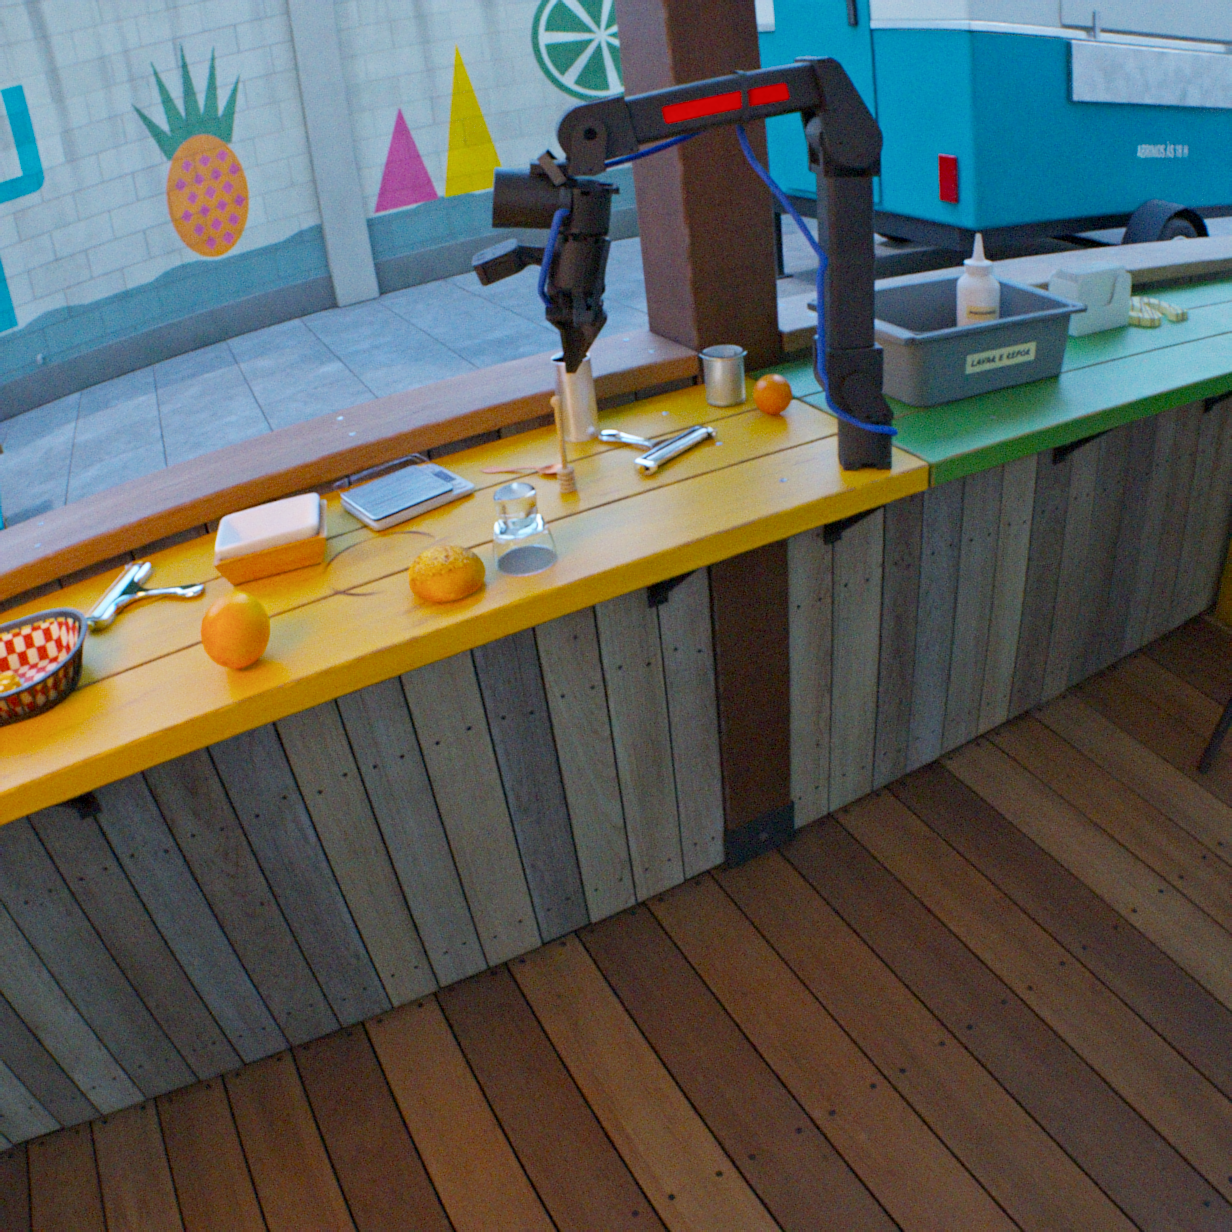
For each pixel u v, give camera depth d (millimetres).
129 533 1071
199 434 4380
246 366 5275
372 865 1494
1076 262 1683
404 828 1490
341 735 1363
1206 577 2329
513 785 1554
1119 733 2069
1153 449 1957
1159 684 2191
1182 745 2007
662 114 845
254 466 1153
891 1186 1304
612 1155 1404
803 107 852
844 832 1933
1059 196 4096
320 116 5425
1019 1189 1261
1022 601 1961
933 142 3899
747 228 1272
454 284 6269
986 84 3589
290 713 859
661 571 979
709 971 1689
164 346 5740
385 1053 1592
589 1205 1334
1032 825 1881
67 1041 1363
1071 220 4420
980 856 1833
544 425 1290
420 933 1608
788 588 1618
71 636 912
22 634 911
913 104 3887
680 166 1187
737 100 844
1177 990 1500
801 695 1766
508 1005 1664
